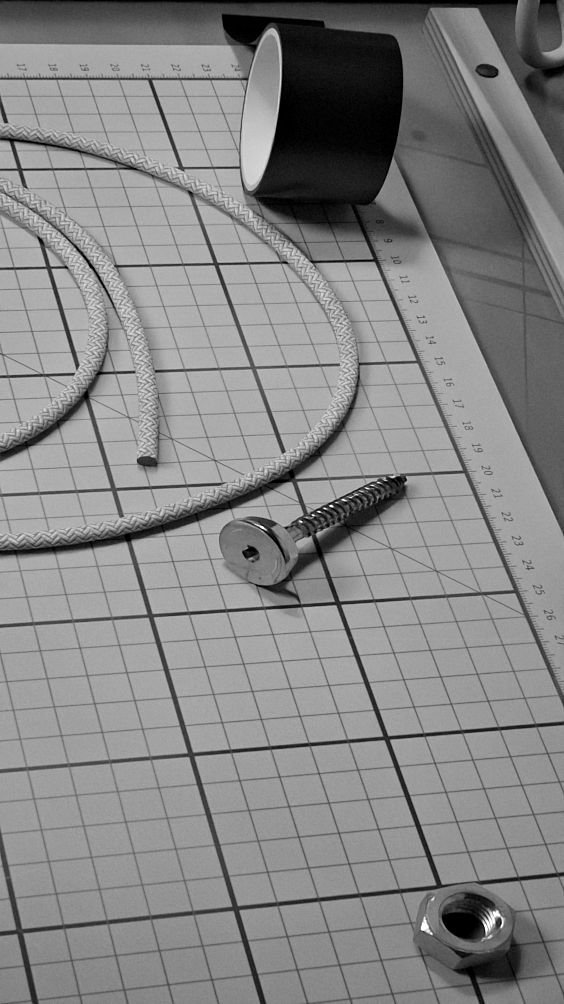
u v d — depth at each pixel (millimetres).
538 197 742
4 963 528
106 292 686
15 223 700
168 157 734
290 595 619
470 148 771
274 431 660
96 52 764
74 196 713
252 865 558
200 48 776
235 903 550
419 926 546
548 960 555
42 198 702
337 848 566
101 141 726
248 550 614
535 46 786
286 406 667
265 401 667
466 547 642
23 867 546
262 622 610
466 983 547
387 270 716
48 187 714
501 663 616
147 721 582
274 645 606
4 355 661
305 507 642
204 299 692
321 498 645
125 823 560
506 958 553
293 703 594
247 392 668
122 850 554
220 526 631
